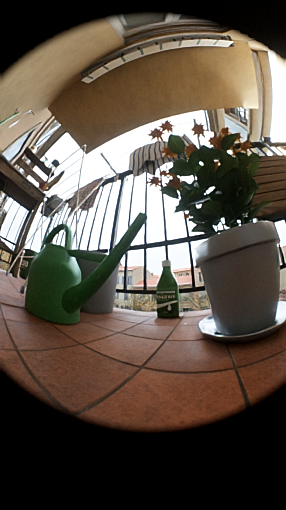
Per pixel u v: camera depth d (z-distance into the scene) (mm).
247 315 107
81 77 742
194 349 108
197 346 115
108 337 154
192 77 948
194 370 60
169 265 423
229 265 149
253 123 1957
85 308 313
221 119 3672
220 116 3604
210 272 177
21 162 851
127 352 108
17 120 596
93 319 252
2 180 633
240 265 138
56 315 155
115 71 865
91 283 187
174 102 1392
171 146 237
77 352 80
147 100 1376
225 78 812
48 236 331
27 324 89
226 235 158
